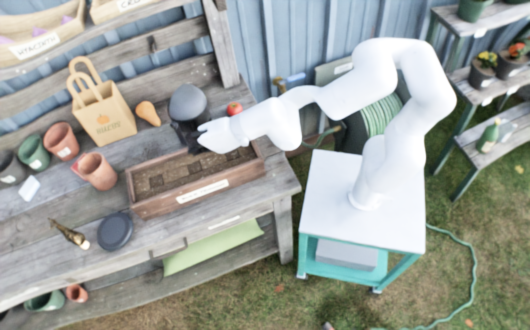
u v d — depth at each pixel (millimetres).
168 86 1233
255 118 737
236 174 951
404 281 1622
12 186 1098
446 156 1787
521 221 1698
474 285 1530
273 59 1416
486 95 1411
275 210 1131
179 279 1496
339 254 1429
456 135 1622
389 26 1548
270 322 1571
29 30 813
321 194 1149
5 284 871
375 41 663
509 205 1765
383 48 655
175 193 910
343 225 1074
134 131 1170
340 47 1547
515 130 1606
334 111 694
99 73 1171
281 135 762
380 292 1526
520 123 1632
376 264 1388
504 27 1862
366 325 1505
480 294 1497
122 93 1177
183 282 1486
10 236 968
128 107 1238
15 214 1020
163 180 953
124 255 916
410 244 1014
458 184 1902
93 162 1031
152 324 1598
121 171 1089
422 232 1033
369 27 1509
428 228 1770
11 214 1021
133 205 890
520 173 1886
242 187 1008
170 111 994
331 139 2161
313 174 1200
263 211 1095
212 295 1673
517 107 1705
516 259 1562
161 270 1528
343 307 1579
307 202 1135
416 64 641
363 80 636
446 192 1877
